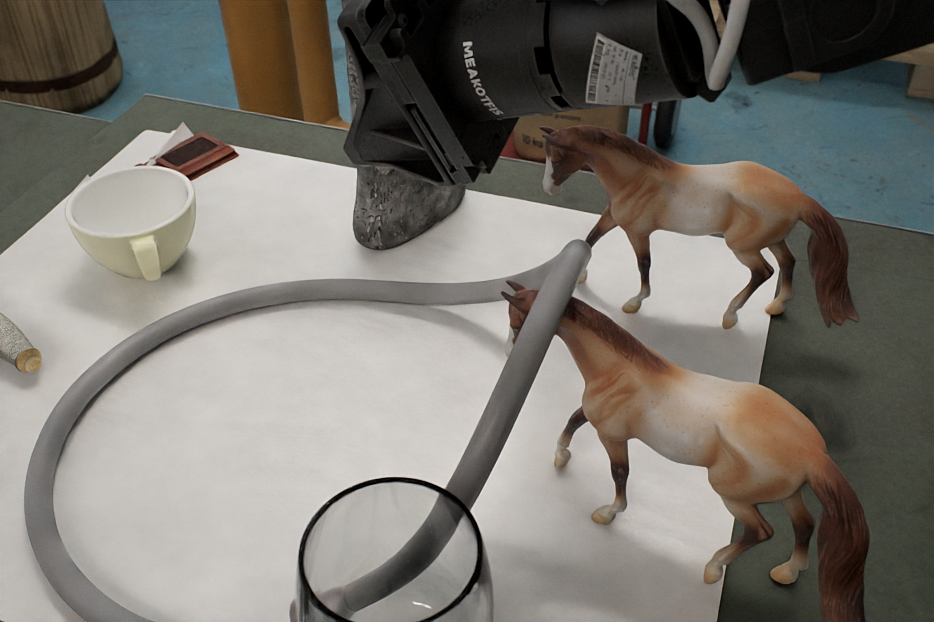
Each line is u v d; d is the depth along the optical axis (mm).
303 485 622
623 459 561
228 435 655
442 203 825
